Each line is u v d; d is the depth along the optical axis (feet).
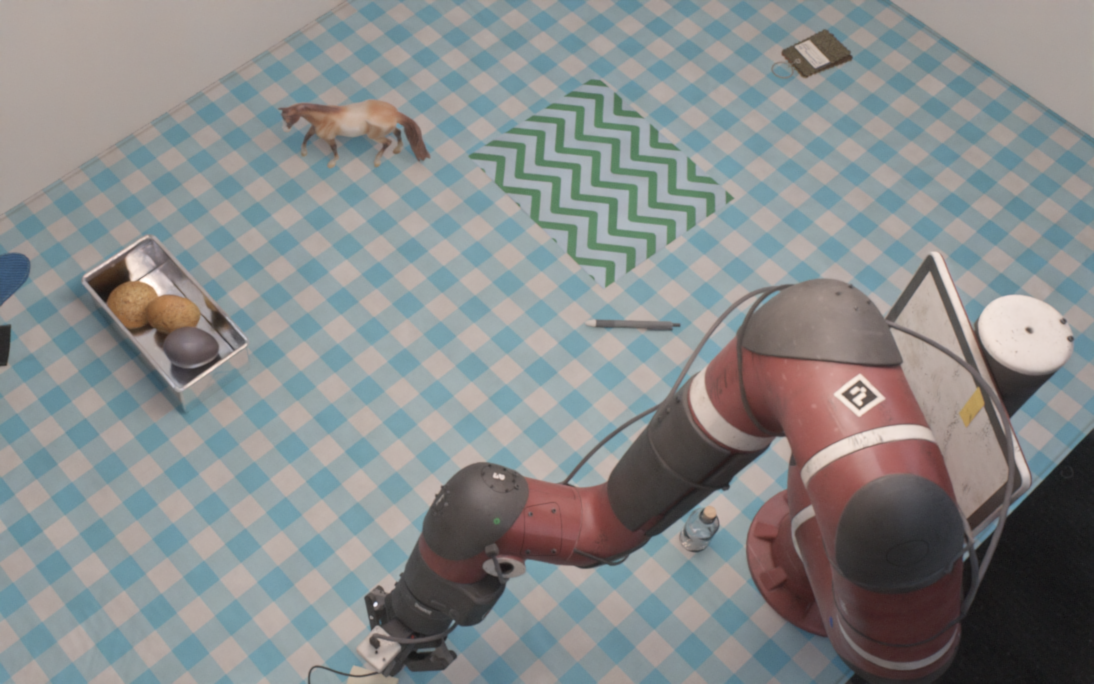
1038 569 8.189
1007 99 6.874
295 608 5.440
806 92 6.907
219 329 6.083
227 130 6.791
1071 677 7.832
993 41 6.869
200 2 6.437
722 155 6.687
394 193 6.571
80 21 5.956
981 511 4.021
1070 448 5.807
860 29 7.143
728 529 5.614
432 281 6.291
